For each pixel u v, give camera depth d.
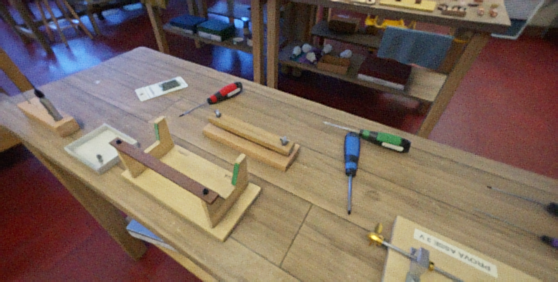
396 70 1.519
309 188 0.417
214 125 0.507
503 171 0.450
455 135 1.713
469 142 1.663
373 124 0.543
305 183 0.424
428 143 0.501
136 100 0.600
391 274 0.306
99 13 3.323
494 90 2.148
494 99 2.045
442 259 0.320
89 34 2.826
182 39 2.915
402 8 1.194
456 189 0.419
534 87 2.183
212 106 0.585
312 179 0.431
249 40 1.919
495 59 2.592
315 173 0.440
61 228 1.188
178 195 0.389
